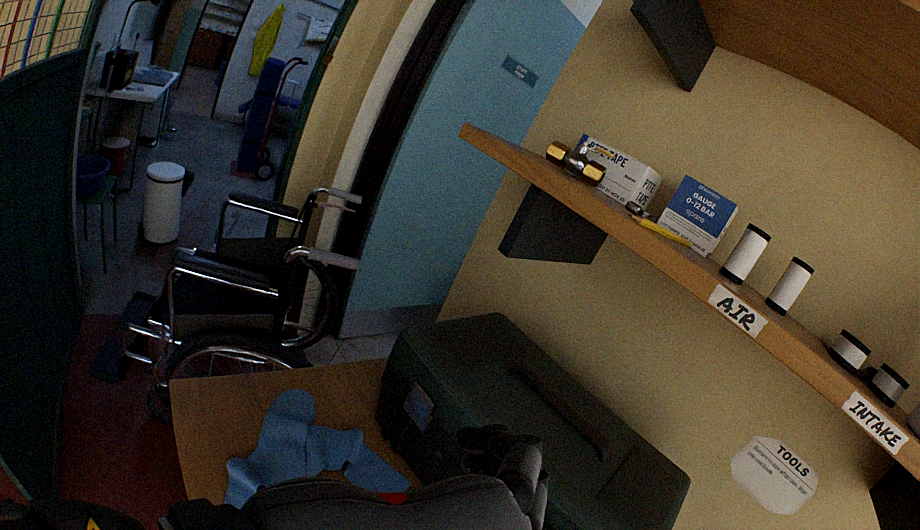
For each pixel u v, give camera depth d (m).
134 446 0.583
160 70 1.589
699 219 0.437
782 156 0.441
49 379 0.332
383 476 0.393
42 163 0.273
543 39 1.527
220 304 0.873
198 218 1.717
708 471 0.484
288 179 1.299
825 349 0.306
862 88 0.313
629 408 0.571
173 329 0.656
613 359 0.592
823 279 0.407
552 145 0.487
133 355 0.606
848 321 0.382
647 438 0.548
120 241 1.094
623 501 0.327
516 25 1.378
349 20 1.085
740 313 0.252
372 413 0.477
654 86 0.557
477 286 0.782
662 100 0.550
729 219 0.422
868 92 0.310
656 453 0.432
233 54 2.861
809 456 0.395
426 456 0.401
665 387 0.537
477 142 0.425
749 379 0.462
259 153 2.774
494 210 0.760
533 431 0.371
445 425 0.374
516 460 0.144
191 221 1.649
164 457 0.655
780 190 0.444
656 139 0.557
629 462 0.390
